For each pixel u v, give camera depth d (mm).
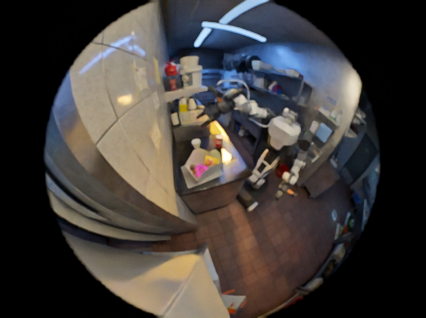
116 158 138
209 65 2308
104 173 96
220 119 3185
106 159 106
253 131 1875
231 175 760
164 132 640
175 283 80
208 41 1297
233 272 674
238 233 1110
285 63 897
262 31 510
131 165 192
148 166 296
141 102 277
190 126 975
